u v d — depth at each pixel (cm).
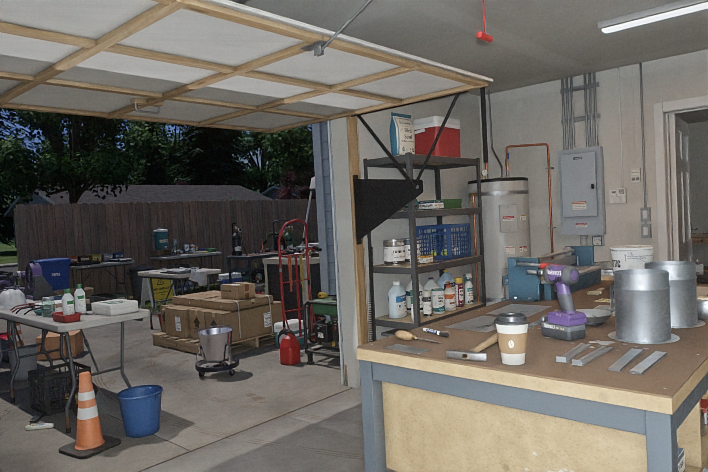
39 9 190.1
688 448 168.1
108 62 254.9
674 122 464.3
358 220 417.6
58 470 309.8
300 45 241.6
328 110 398.1
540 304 237.3
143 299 913.9
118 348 615.8
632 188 474.5
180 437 348.4
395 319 427.6
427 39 369.6
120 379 489.2
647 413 122.5
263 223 1287.6
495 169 557.9
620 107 475.1
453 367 154.7
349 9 308.3
